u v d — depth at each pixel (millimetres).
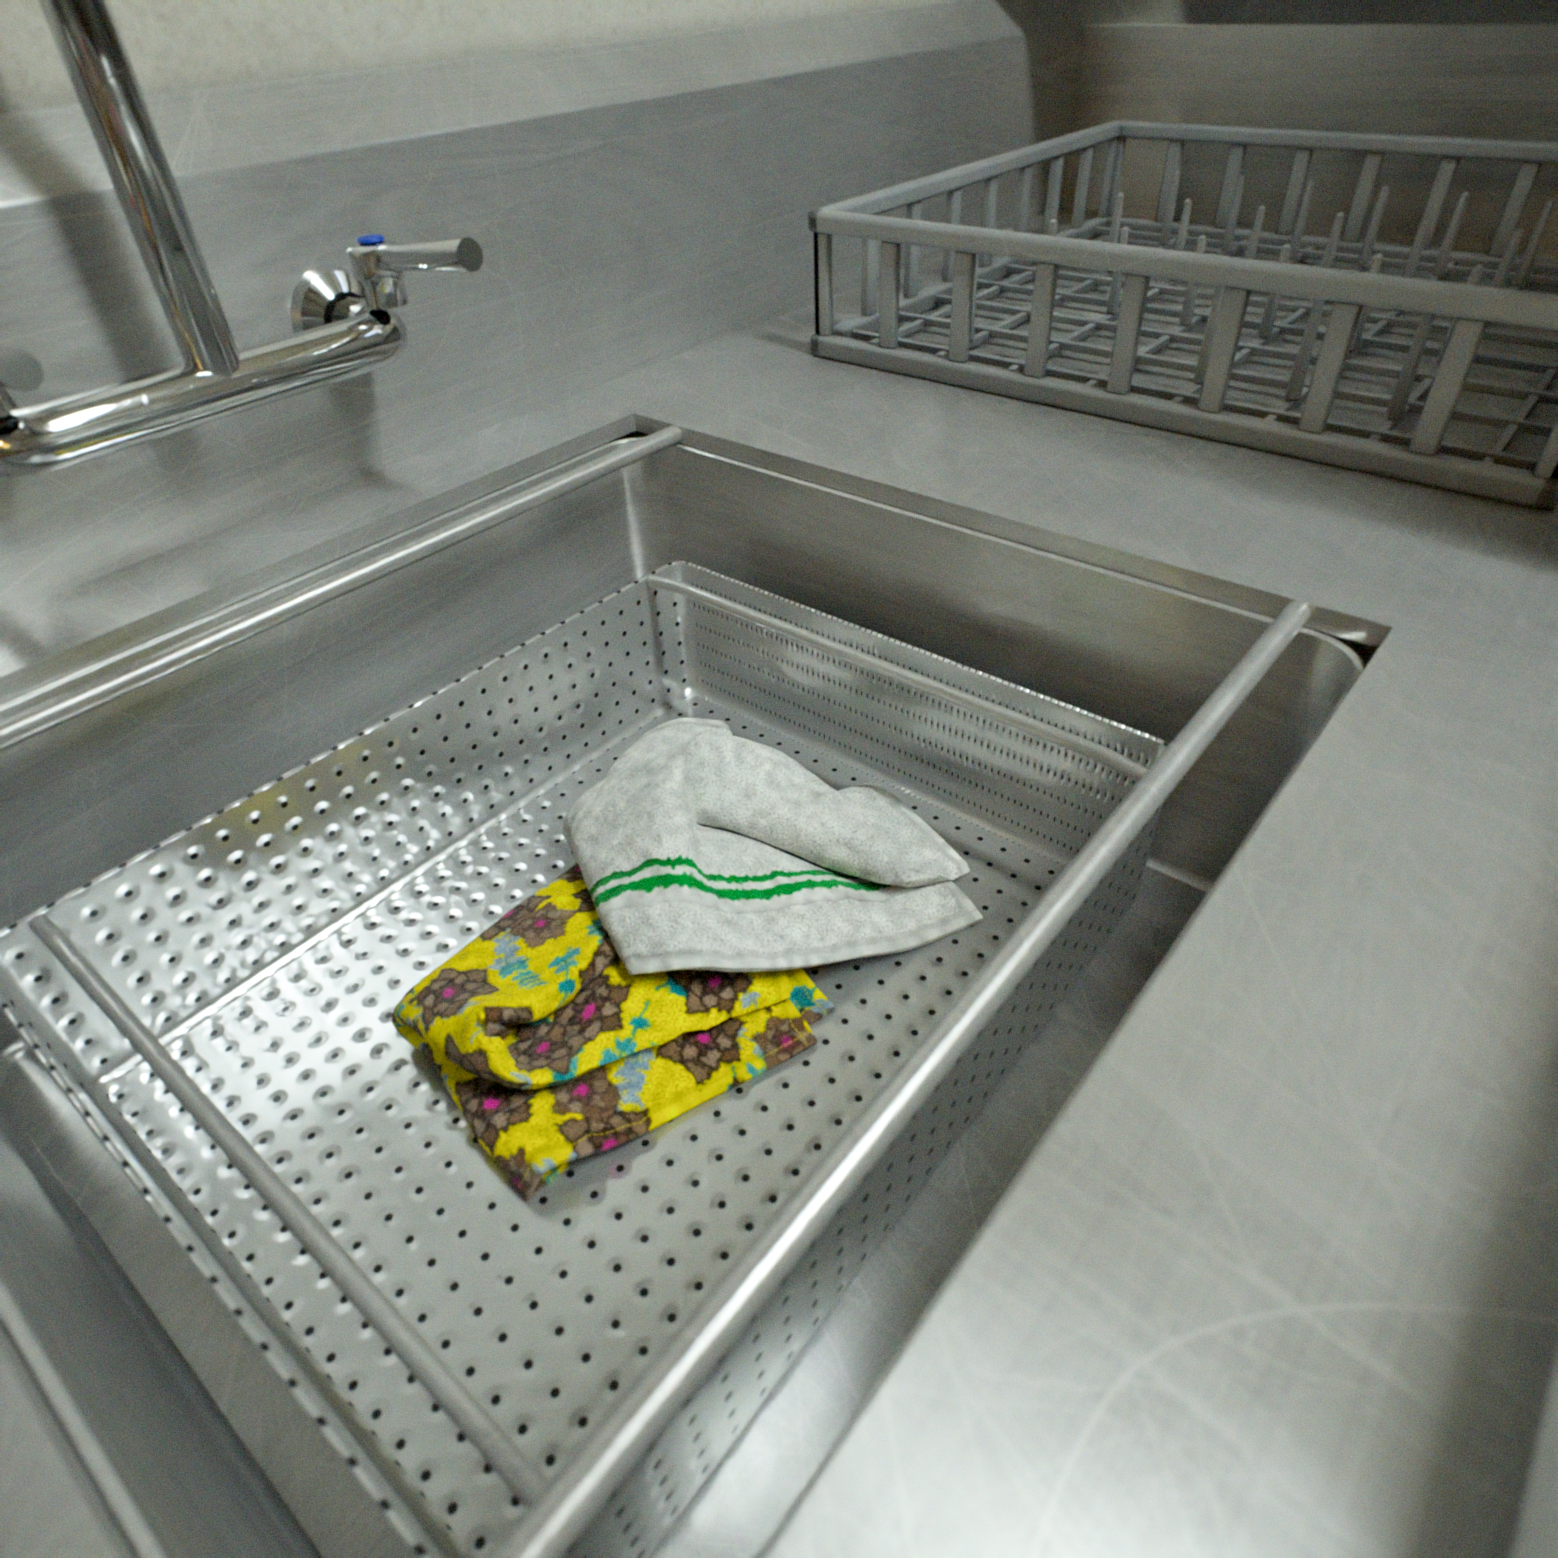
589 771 686
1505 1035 284
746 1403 367
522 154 631
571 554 700
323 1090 499
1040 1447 211
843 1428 380
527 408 707
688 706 740
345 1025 529
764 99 764
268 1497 369
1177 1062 282
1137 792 372
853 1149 266
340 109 557
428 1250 434
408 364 627
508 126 617
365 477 630
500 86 621
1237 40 982
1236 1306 232
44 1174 472
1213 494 563
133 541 545
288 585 550
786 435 656
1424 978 301
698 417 688
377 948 569
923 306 851
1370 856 341
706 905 504
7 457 434
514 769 648
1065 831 591
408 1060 510
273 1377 401
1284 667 488
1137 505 556
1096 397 652
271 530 575
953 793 635
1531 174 824
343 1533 360
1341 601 469
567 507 681
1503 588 472
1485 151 832
